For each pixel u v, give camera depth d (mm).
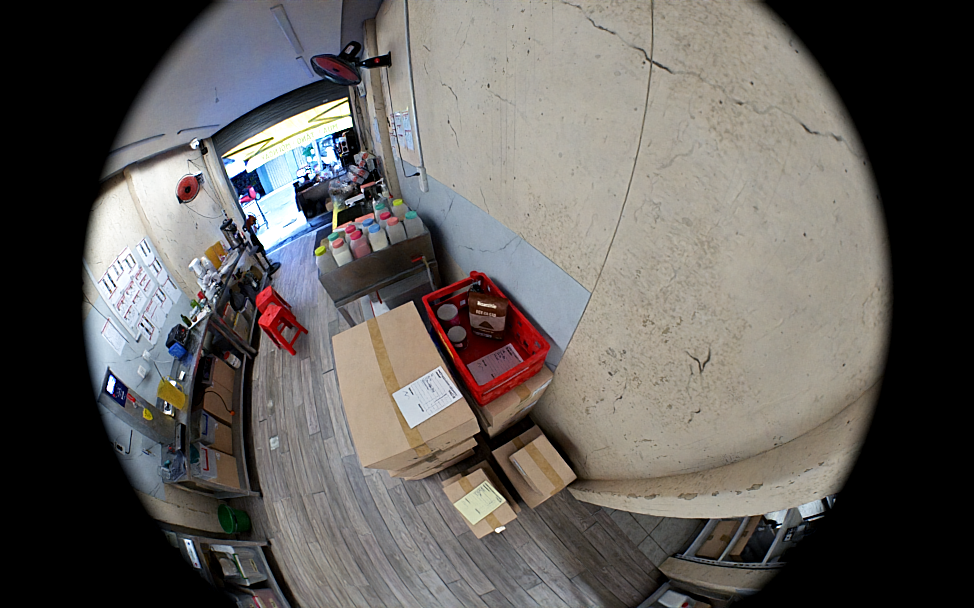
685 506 264
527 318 908
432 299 950
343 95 2491
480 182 788
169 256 793
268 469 955
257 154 2932
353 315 2167
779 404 139
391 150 1934
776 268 144
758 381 190
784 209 107
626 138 289
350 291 1247
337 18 561
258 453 1022
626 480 631
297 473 1022
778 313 151
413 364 812
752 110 84
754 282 185
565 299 646
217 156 1567
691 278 294
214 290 1338
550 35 253
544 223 595
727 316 244
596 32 187
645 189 310
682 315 332
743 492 123
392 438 615
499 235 832
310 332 2002
